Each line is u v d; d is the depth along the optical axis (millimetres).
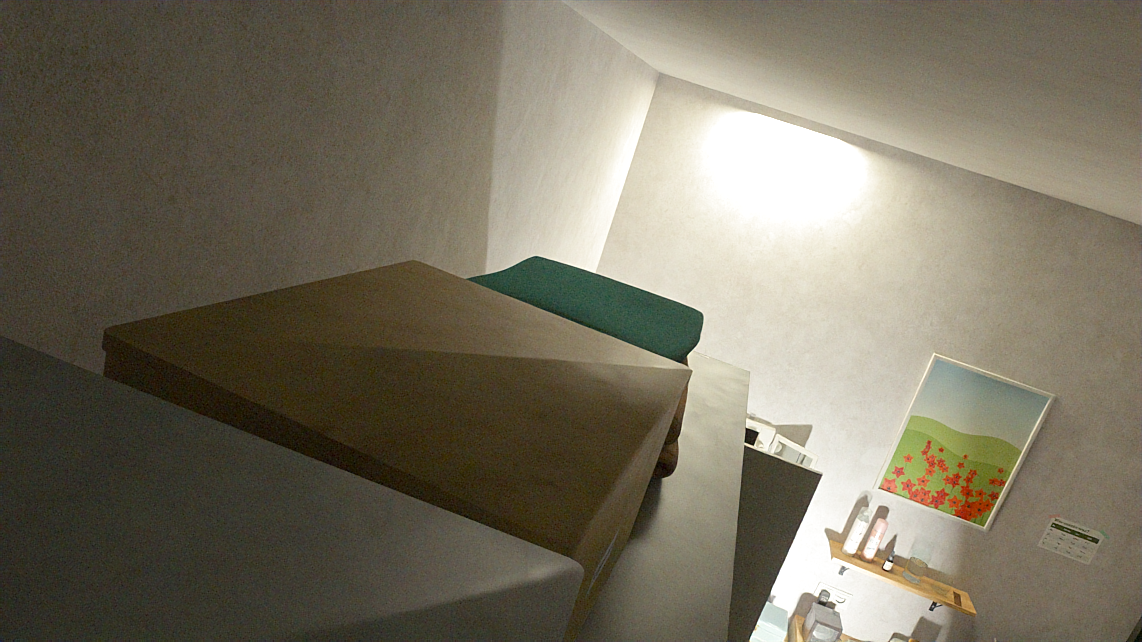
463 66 1297
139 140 687
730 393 1538
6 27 535
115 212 690
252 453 357
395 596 296
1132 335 2959
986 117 1326
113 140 659
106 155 658
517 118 1658
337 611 279
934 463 3222
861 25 894
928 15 742
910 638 3409
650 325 1175
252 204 878
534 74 1662
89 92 619
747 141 3140
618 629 742
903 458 3247
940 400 3165
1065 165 1674
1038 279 2995
